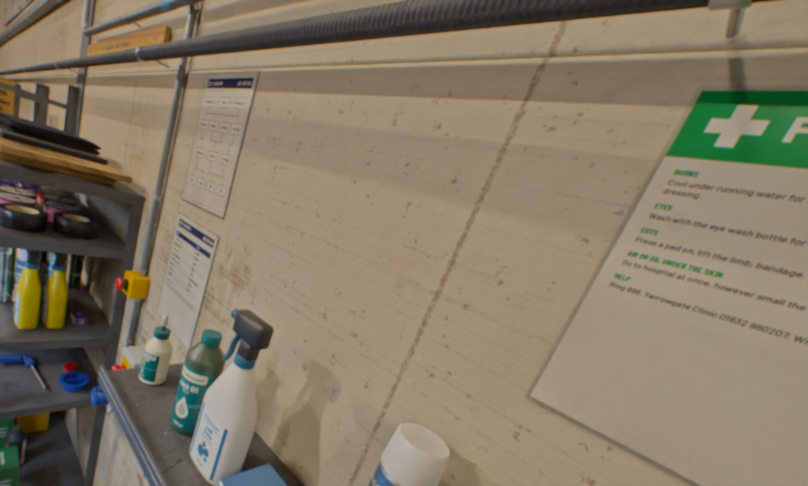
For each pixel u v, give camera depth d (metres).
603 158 0.342
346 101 0.565
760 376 0.272
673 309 0.305
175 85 0.939
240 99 0.764
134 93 1.211
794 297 0.262
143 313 1.128
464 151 0.434
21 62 3.144
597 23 0.349
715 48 0.296
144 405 0.681
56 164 0.958
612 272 0.334
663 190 0.311
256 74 0.725
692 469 0.296
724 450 0.284
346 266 0.560
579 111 0.356
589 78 0.351
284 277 0.662
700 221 0.295
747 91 0.279
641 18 0.327
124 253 1.161
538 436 0.376
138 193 1.159
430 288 0.462
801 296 0.260
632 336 0.323
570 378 0.355
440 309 0.453
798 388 0.260
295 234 0.642
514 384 0.393
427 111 0.469
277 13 0.690
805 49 0.263
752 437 0.275
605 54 0.346
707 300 0.292
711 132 0.292
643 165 0.323
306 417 0.616
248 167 0.746
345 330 0.559
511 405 0.395
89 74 1.616
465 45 0.438
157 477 0.529
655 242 0.314
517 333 0.391
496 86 0.410
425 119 0.471
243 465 0.616
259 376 0.710
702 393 0.293
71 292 1.493
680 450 0.301
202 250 0.867
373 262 0.524
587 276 0.349
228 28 0.811
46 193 1.354
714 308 0.289
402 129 0.494
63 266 1.167
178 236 0.958
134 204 1.117
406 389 0.484
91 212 1.525
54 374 1.370
